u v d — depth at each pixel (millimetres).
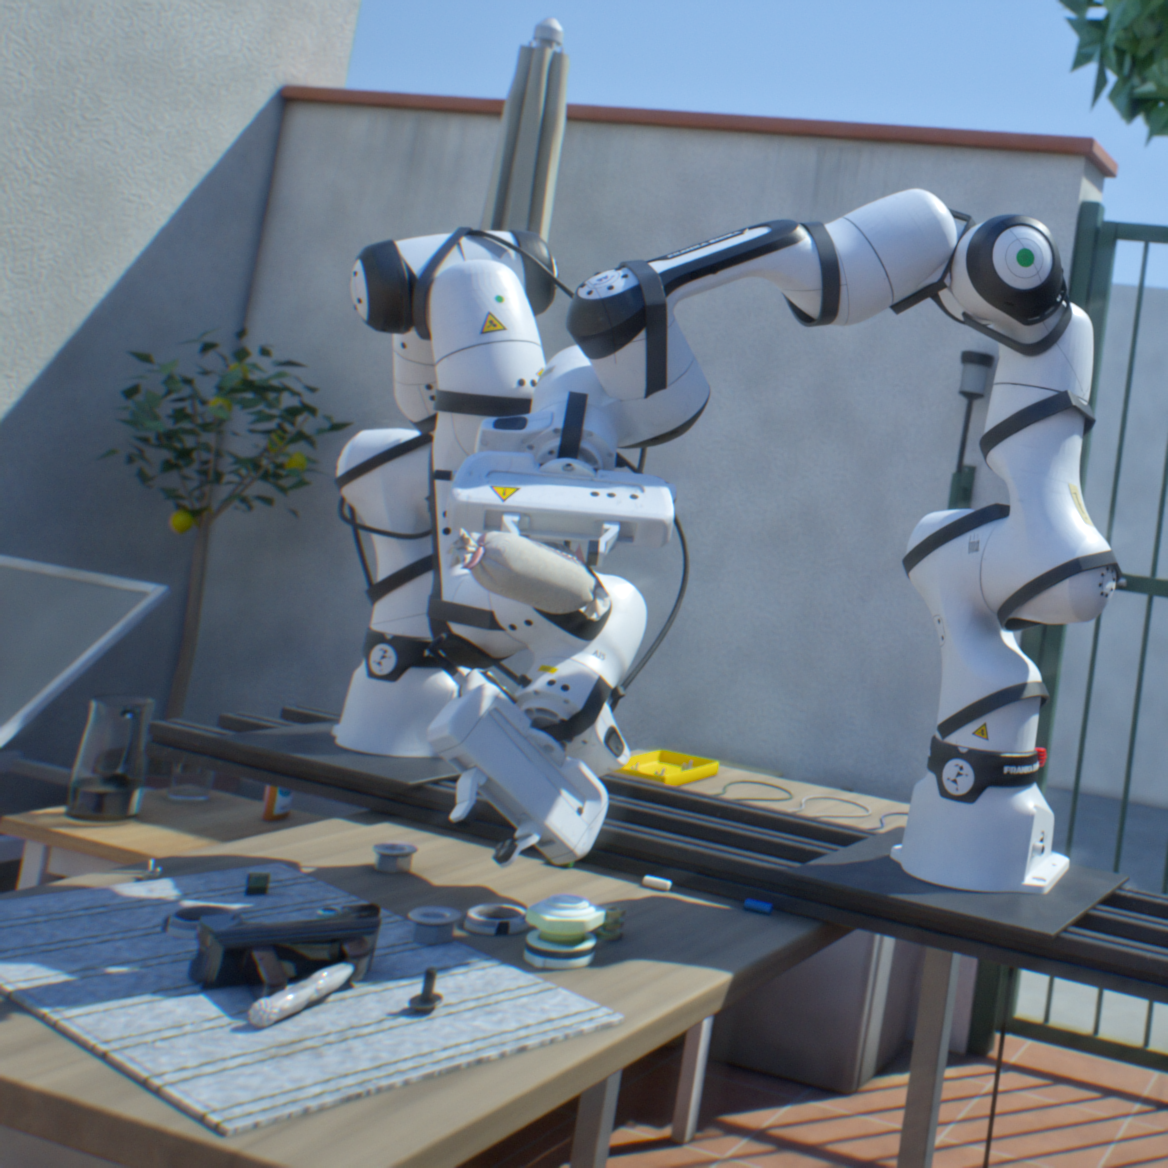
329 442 3944
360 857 1553
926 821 1613
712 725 3542
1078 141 3465
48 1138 958
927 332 3531
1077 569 1576
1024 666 1637
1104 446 6649
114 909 1293
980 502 3438
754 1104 2881
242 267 4050
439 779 1748
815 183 3663
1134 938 1555
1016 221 1614
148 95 3721
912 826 1638
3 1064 992
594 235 3812
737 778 2186
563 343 3794
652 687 3597
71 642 3041
